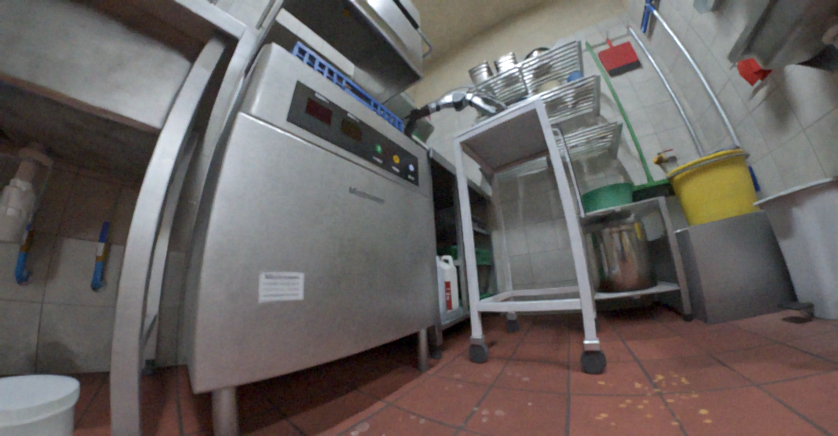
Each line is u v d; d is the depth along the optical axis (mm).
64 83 172
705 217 654
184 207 654
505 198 1622
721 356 338
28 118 159
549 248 1372
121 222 474
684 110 1003
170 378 431
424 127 2161
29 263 244
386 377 618
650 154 1104
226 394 246
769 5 232
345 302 444
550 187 1445
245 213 317
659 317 753
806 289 290
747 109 582
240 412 367
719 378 276
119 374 170
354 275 480
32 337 216
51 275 288
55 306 282
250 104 350
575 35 1506
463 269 1096
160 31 305
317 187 446
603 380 433
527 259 1440
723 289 516
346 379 599
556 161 652
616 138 1056
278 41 1099
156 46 301
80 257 361
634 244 832
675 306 773
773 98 443
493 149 1042
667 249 816
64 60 167
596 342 486
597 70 1370
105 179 444
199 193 707
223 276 272
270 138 374
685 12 737
